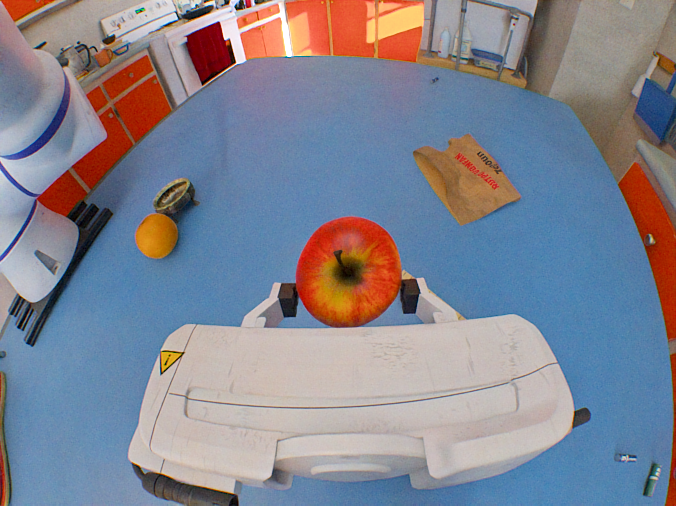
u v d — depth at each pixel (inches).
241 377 4.10
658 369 7.87
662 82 17.13
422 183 16.97
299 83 27.76
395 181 17.18
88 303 13.25
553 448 7.60
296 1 84.93
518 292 12.21
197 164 20.07
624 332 9.79
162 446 2.92
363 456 2.68
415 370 4.04
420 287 6.26
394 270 5.96
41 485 5.94
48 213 13.00
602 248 13.10
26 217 10.58
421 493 7.65
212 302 13.09
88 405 9.57
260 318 5.66
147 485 2.61
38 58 5.97
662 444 5.31
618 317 10.37
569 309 11.25
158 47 47.70
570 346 10.14
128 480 7.61
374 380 3.97
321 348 4.58
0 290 22.41
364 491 7.94
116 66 40.49
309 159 19.01
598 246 13.23
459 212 15.20
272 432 3.28
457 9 36.81
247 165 19.23
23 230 10.35
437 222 15.09
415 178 17.27
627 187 17.31
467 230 14.65
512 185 15.50
